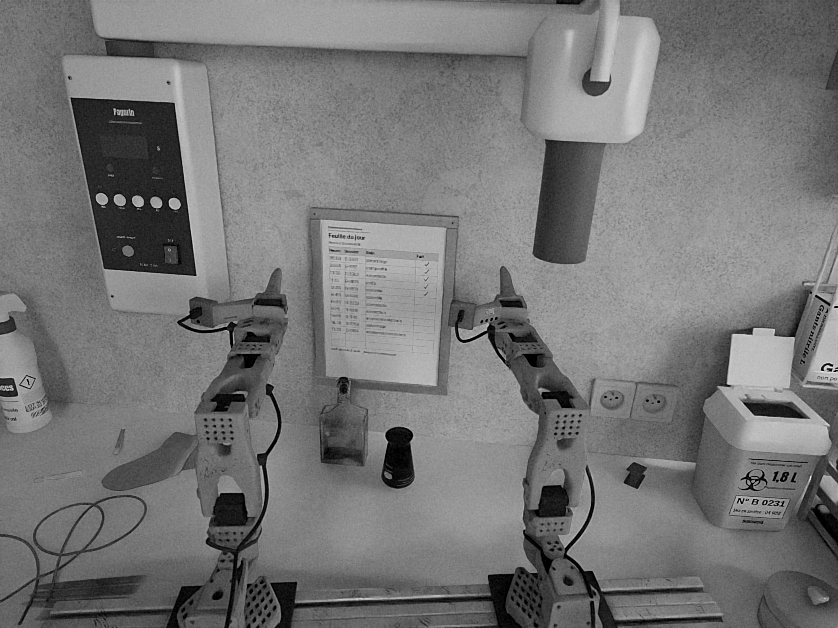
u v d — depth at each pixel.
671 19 0.729
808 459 0.773
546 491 0.644
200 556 0.753
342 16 0.691
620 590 0.684
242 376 0.641
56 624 0.611
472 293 0.906
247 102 0.826
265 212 0.890
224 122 0.841
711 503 0.837
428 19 0.683
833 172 0.780
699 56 0.742
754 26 0.722
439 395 0.976
